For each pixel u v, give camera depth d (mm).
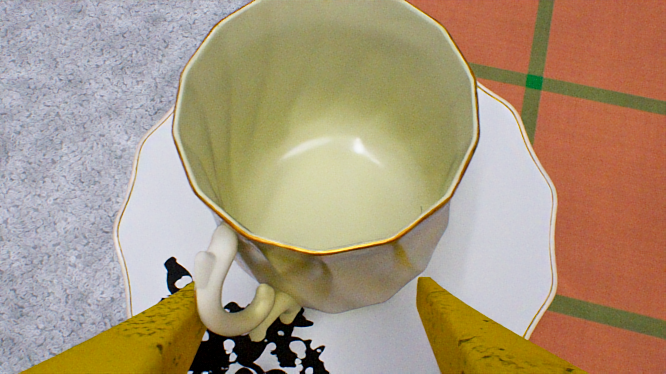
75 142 218
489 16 238
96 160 215
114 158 215
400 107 170
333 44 149
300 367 179
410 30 131
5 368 188
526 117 220
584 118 219
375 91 170
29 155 216
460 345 105
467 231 195
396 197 189
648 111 219
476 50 232
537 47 231
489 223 193
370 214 188
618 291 195
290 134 193
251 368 177
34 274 199
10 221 207
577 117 219
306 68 160
